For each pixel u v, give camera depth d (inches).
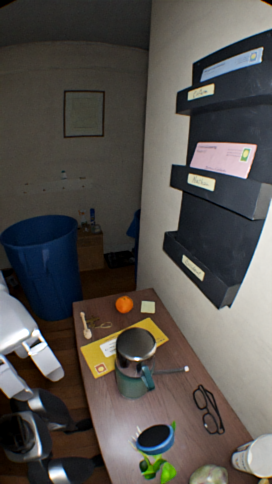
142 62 54.87
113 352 17.46
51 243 41.15
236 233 13.29
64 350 45.51
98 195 80.64
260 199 9.35
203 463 7.16
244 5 4.24
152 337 10.33
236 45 7.34
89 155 70.45
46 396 15.39
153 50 17.94
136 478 6.37
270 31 4.41
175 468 7.06
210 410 11.59
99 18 29.17
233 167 11.65
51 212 76.29
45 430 10.50
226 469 6.22
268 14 3.52
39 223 58.53
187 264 17.73
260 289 11.48
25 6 15.31
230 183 11.07
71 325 54.16
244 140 10.62
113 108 63.29
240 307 13.50
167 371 15.47
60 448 21.26
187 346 18.42
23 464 15.18
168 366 16.21
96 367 15.66
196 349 20.38
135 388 11.05
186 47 12.16
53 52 41.48
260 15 4.03
